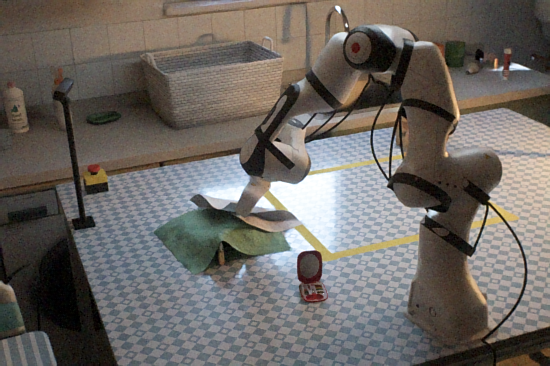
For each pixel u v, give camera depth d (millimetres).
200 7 3223
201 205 2252
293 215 2224
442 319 1682
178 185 2487
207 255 1996
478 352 1656
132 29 3176
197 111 2962
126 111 3198
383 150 2714
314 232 2155
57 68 2892
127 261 2036
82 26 3103
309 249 2065
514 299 1811
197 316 1786
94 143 2858
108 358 3053
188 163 2659
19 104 2941
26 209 2683
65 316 2865
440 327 1695
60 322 2857
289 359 1626
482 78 3475
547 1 3629
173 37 3255
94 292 1898
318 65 1786
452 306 1664
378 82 1756
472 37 3840
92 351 2759
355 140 2814
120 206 2353
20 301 2814
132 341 1704
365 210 2274
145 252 2079
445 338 1663
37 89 3120
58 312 2844
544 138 2771
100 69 3187
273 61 3008
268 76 3029
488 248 2040
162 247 2102
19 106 2943
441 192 1589
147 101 3307
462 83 3414
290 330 1723
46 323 2887
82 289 2651
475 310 1666
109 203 2376
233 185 2473
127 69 3231
